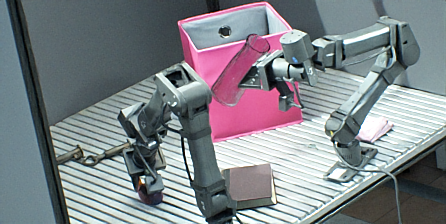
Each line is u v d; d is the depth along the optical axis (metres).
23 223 2.837
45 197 2.723
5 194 2.846
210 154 3.114
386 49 3.396
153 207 3.450
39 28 3.915
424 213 4.689
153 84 4.195
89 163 3.712
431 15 3.710
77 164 3.739
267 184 3.394
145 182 3.384
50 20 3.938
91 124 3.989
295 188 3.412
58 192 2.727
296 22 4.128
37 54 3.929
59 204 2.739
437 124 3.643
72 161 3.762
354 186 3.400
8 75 2.641
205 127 3.092
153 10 4.212
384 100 3.824
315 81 3.307
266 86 3.327
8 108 2.692
